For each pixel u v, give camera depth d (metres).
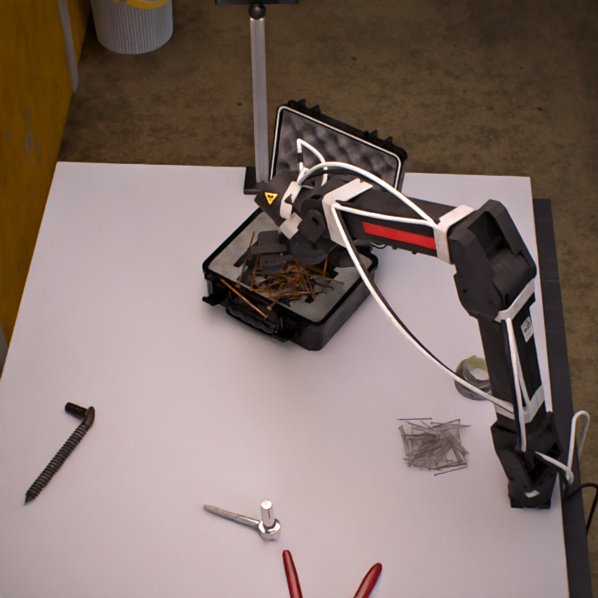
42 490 1.786
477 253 1.500
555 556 1.712
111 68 3.849
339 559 1.712
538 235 2.114
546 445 1.692
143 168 2.221
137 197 2.173
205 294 2.027
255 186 2.172
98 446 1.835
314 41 3.930
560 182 3.511
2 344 2.941
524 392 1.598
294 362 1.935
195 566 1.706
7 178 3.015
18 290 3.142
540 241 2.105
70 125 3.677
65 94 3.678
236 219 2.137
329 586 1.685
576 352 3.115
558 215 3.427
